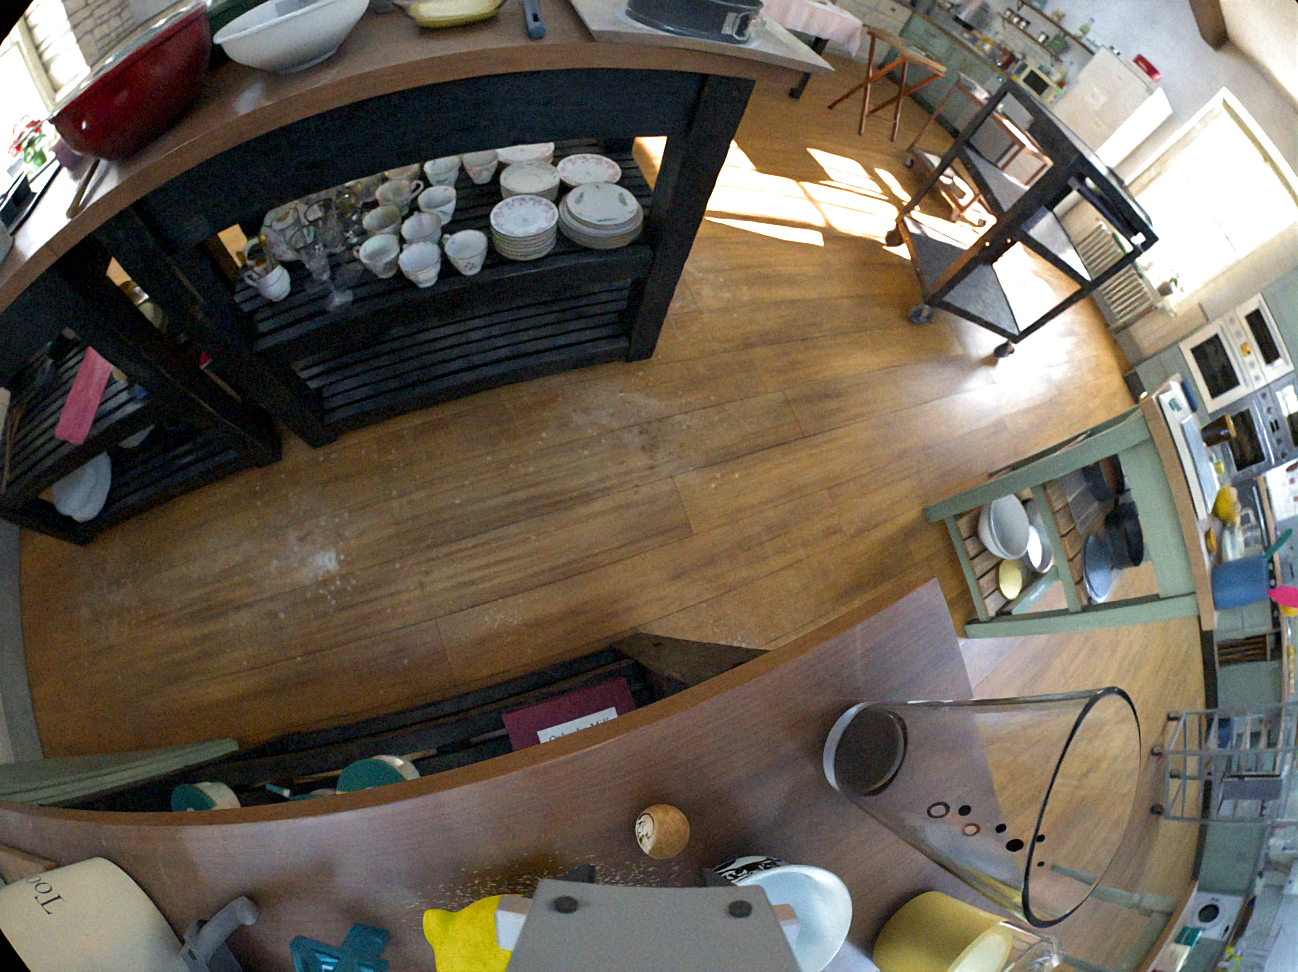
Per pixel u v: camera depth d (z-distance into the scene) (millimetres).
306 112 310
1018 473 1039
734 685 214
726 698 208
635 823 180
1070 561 922
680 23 415
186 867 98
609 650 997
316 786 477
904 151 2441
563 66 413
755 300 1545
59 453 429
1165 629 1753
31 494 396
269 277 621
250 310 666
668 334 1411
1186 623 1880
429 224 771
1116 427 725
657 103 556
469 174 841
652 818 168
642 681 684
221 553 893
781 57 449
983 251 1254
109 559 739
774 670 218
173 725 690
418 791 169
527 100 481
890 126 2574
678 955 63
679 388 1358
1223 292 1511
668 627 1140
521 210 786
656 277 988
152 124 191
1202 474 534
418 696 948
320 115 351
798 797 199
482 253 746
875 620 238
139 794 267
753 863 156
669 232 853
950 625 249
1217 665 1703
